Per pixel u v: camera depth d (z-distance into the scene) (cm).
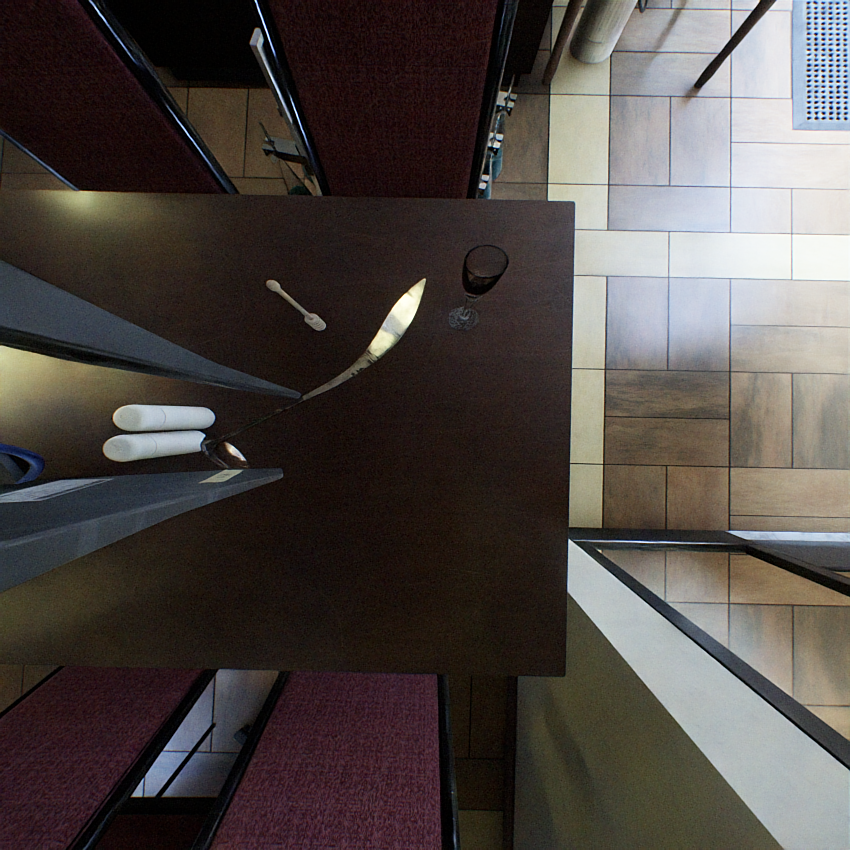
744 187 111.5
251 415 33.8
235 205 34.6
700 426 108.6
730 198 111.4
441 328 34.1
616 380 109.1
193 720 105.5
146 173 51.1
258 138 112.2
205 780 104.8
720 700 41.4
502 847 103.8
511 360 34.0
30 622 33.1
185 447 30.4
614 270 110.4
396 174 51.2
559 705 69.1
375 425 33.8
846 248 110.6
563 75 112.8
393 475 33.6
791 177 111.5
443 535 33.4
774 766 33.5
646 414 108.7
